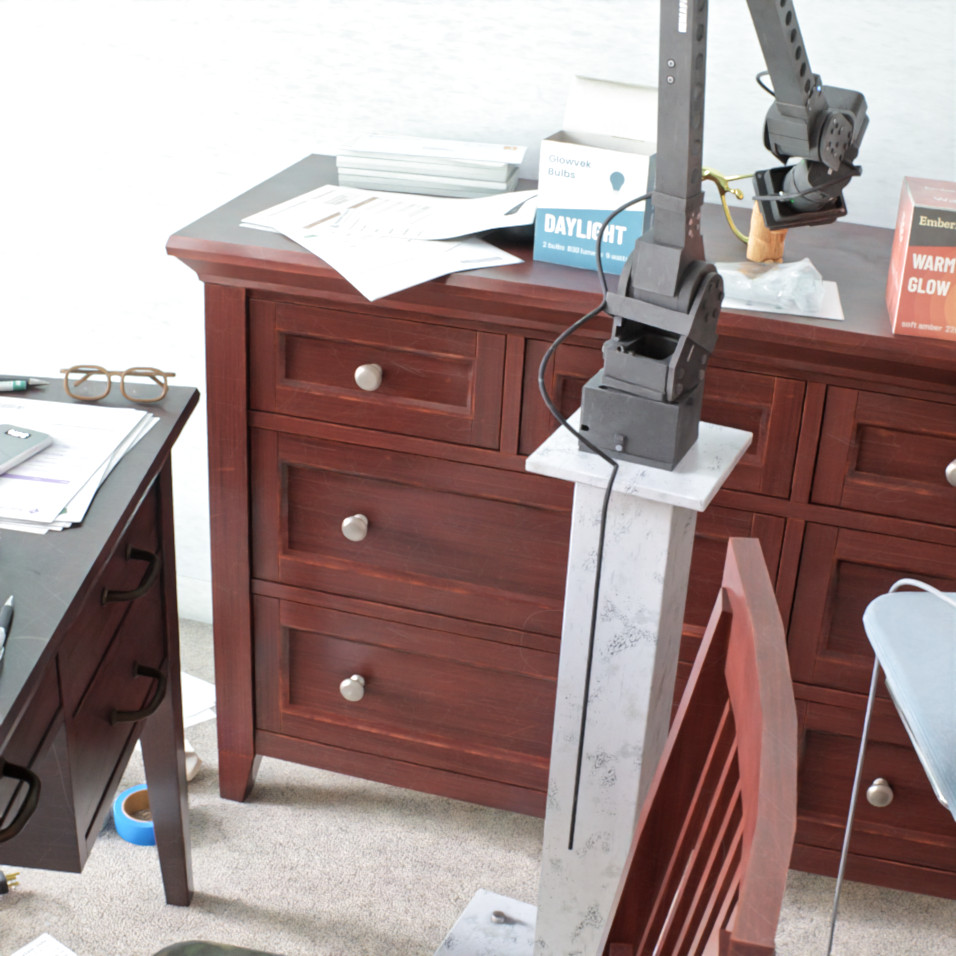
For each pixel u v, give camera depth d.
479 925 2.025
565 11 2.120
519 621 1.997
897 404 1.738
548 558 1.956
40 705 1.345
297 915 2.039
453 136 2.241
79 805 1.483
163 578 1.793
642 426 1.420
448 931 2.028
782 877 0.788
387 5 2.187
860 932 2.058
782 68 1.512
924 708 1.198
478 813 2.268
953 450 1.749
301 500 2.025
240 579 2.087
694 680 1.143
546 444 1.465
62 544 1.410
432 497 1.967
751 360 1.756
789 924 2.070
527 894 2.106
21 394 1.727
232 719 2.193
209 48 2.289
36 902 2.020
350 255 1.823
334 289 1.860
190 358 2.519
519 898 2.098
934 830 1.961
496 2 2.141
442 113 2.231
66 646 1.419
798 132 1.589
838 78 2.053
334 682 2.131
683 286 1.398
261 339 1.935
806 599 1.870
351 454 1.966
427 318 1.857
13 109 2.423
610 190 1.779
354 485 1.992
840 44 2.033
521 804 2.115
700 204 1.390
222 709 2.190
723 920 0.942
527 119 2.199
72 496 1.488
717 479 1.414
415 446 1.933
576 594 1.511
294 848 2.168
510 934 2.012
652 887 1.220
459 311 1.831
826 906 2.107
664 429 1.412
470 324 1.845
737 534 1.861
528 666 2.021
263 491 2.026
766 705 0.949
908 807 1.958
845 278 1.862
